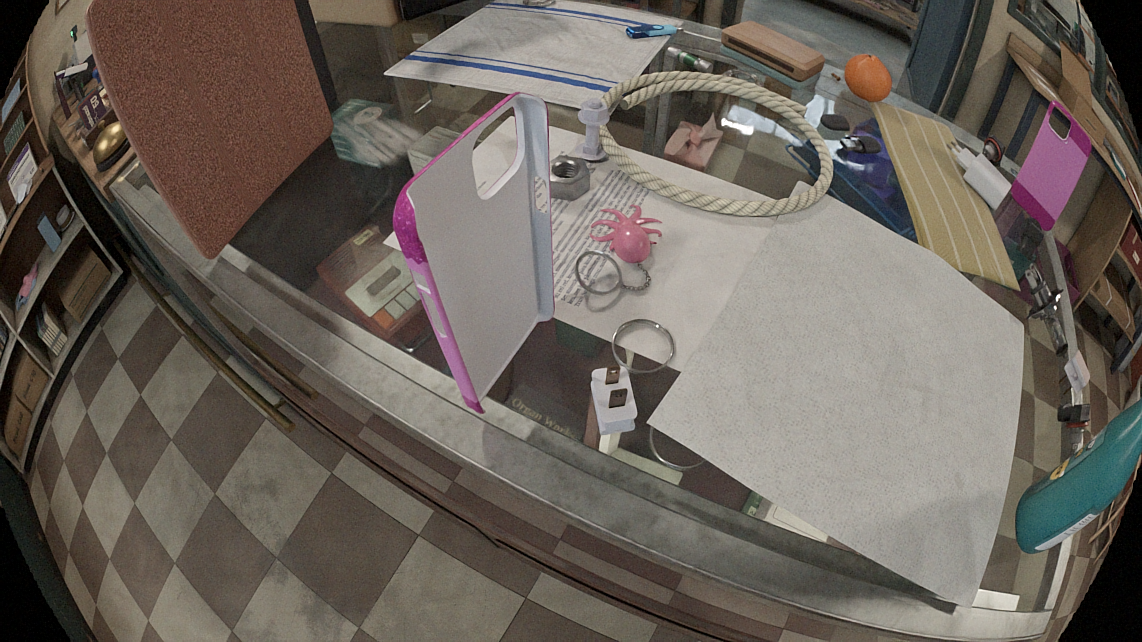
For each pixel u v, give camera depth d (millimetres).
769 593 196
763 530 236
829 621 191
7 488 556
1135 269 748
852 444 230
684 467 228
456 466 709
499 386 487
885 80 404
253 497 1095
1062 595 594
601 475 260
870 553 193
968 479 206
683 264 306
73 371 1298
